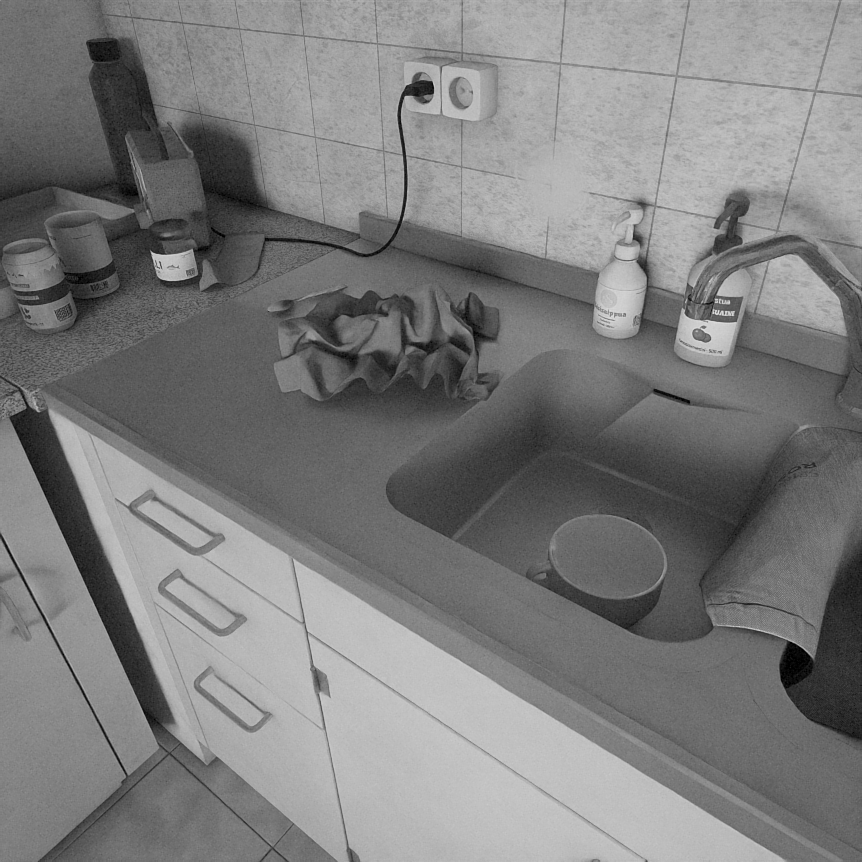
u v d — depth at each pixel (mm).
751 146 812
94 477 972
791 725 503
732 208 770
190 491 745
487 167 1033
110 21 1379
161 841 1310
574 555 804
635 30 826
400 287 1082
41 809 1164
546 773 628
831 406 813
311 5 1080
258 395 851
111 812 1353
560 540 778
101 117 1364
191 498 806
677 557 848
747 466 851
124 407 836
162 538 928
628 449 944
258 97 1240
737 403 823
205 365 909
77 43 1365
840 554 656
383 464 742
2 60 1276
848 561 754
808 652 563
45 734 1116
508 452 933
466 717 666
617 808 586
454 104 971
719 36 778
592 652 554
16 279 928
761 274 874
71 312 986
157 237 1053
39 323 965
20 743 1084
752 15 751
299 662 851
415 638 651
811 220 812
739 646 556
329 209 1270
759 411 812
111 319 1014
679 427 883
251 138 1301
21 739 1083
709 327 853
